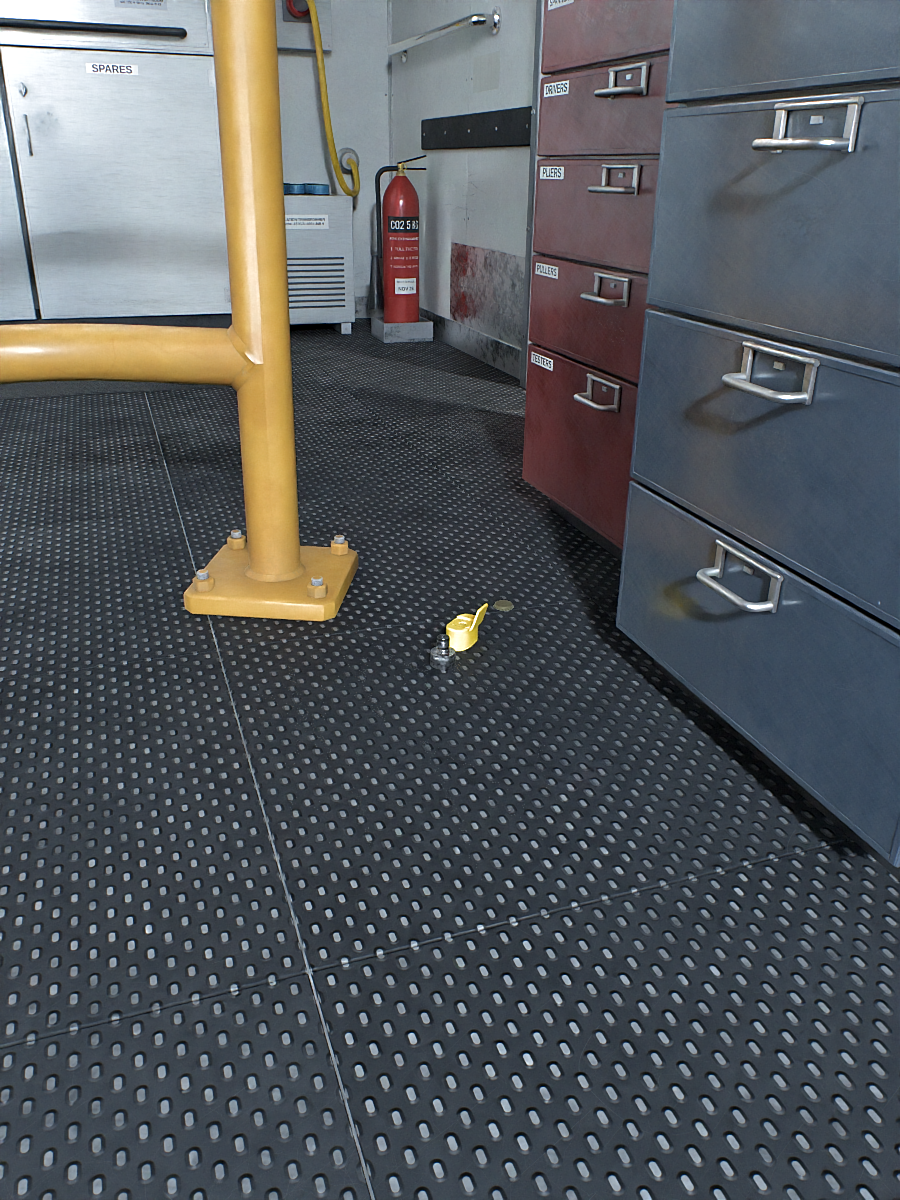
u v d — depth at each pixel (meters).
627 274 1.410
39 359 1.345
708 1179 0.642
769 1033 0.751
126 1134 0.665
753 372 0.934
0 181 3.204
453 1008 0.769
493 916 0.864
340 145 3.983
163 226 3.419
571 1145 0.663
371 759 1.091
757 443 0.942
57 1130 0.667
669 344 1.067
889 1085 0.710
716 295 0.975
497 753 1.106
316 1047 0.733
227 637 1.367
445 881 0.906
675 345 1.056
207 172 3.399
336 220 3.701
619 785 1.052
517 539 1.747
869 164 0.765
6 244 3.281
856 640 0.845
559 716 1.183
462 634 1.326
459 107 3.289
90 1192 0.628
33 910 0.863
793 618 0.923
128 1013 0.760
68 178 3.266
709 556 1.044
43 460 2.166
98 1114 0.679
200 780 1.049
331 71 3.865
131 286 3.460
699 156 0.973
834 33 0.783
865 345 0.793
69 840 0.953
